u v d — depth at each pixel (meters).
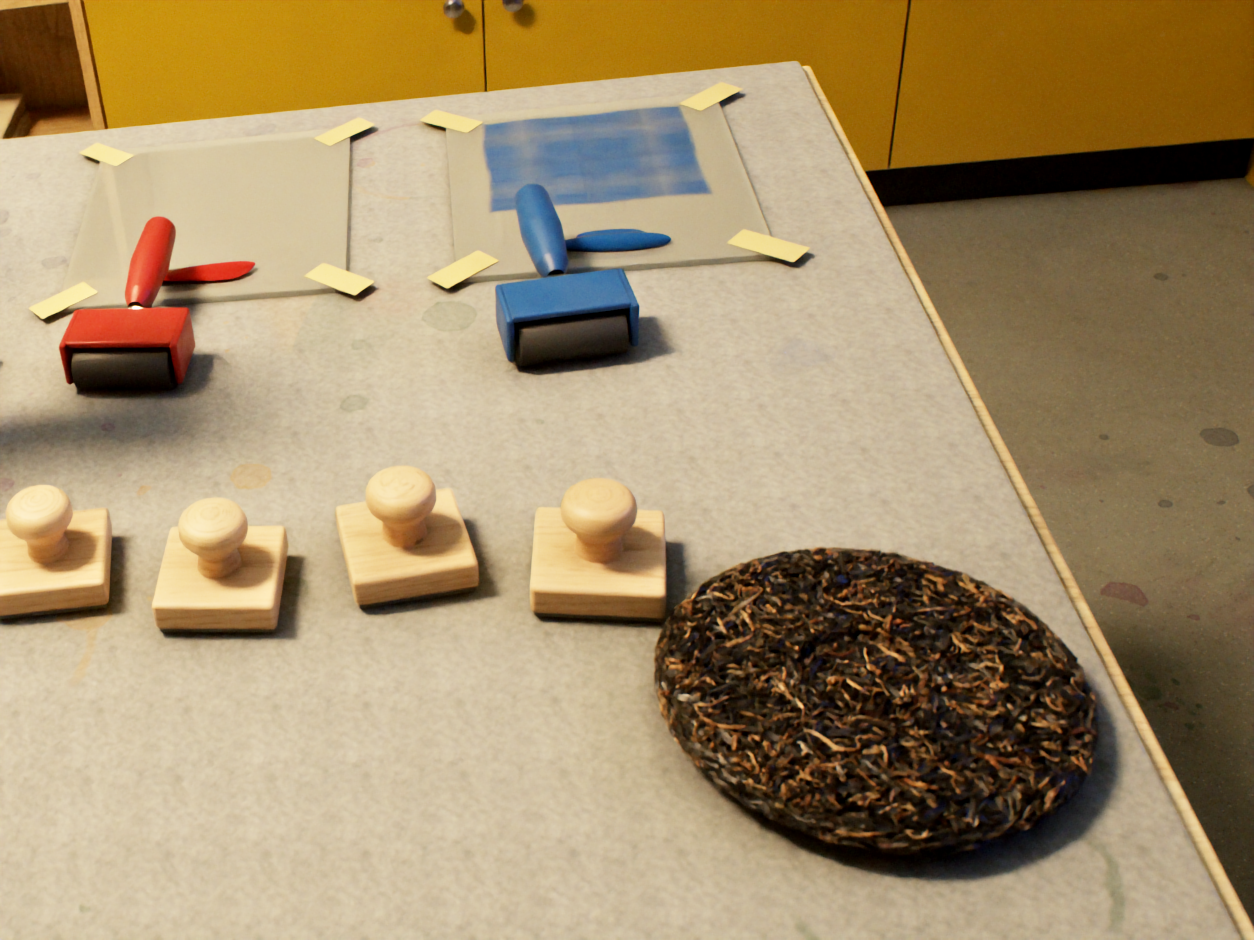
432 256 1.178
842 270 1.075
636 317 1.016
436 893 0.730
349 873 0.747
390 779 0.788
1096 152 2.634
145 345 1.074
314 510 0.965
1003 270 2.531
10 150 1.447
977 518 0.865
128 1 2.611
